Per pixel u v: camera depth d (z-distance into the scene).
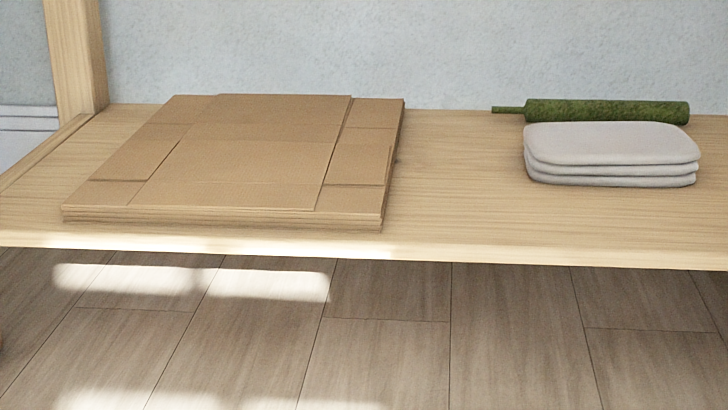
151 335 1.269
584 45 1.560
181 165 1.225
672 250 1.036
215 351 1.230
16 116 1.698
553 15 1.546
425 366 1.192
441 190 1.209
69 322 1.304
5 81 1.683
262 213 1.092
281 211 1.088
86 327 1.291
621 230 1.087
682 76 1.564
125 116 1.522
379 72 1.611
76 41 1.495
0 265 1.473
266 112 1.442
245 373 1.180
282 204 1.099
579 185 1.221
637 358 1.205
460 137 1.407
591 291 1.375
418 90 1.616
